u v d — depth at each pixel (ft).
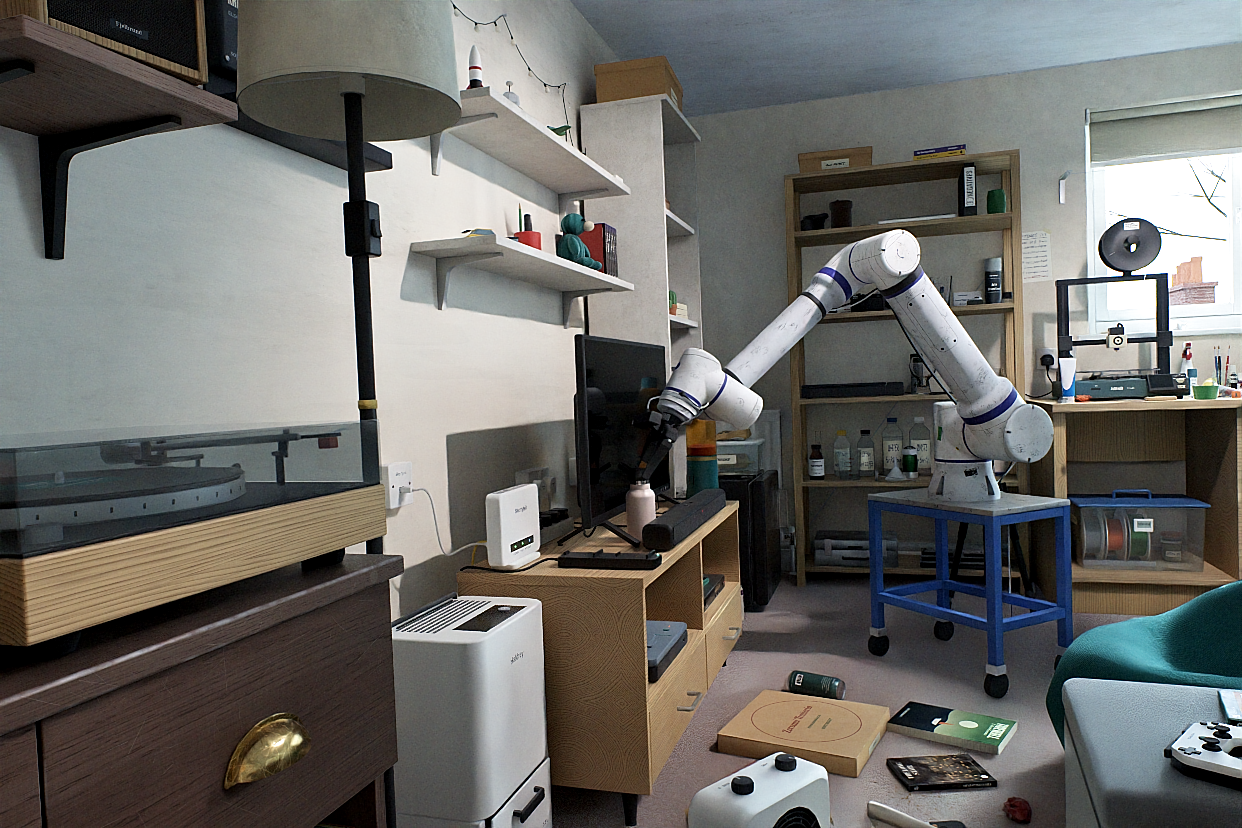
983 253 12.092
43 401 3.356
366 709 2.948
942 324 7.369
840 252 7.752
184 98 3.018
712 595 7.915
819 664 8.712
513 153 7.174
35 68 2.693
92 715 1.946
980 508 7.673
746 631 9.972
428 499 6.118
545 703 5.484
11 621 1.830
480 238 5.822
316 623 2.706
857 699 7.725
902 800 5.847
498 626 4.904
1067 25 10.356
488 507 5.711
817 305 7.582
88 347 3.551
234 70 4.241
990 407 7.495
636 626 5.447
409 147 5.998
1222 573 9.976
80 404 3.509
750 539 10.721
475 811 4.650
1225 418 9.871
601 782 5.567
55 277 3.419
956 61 11.402
